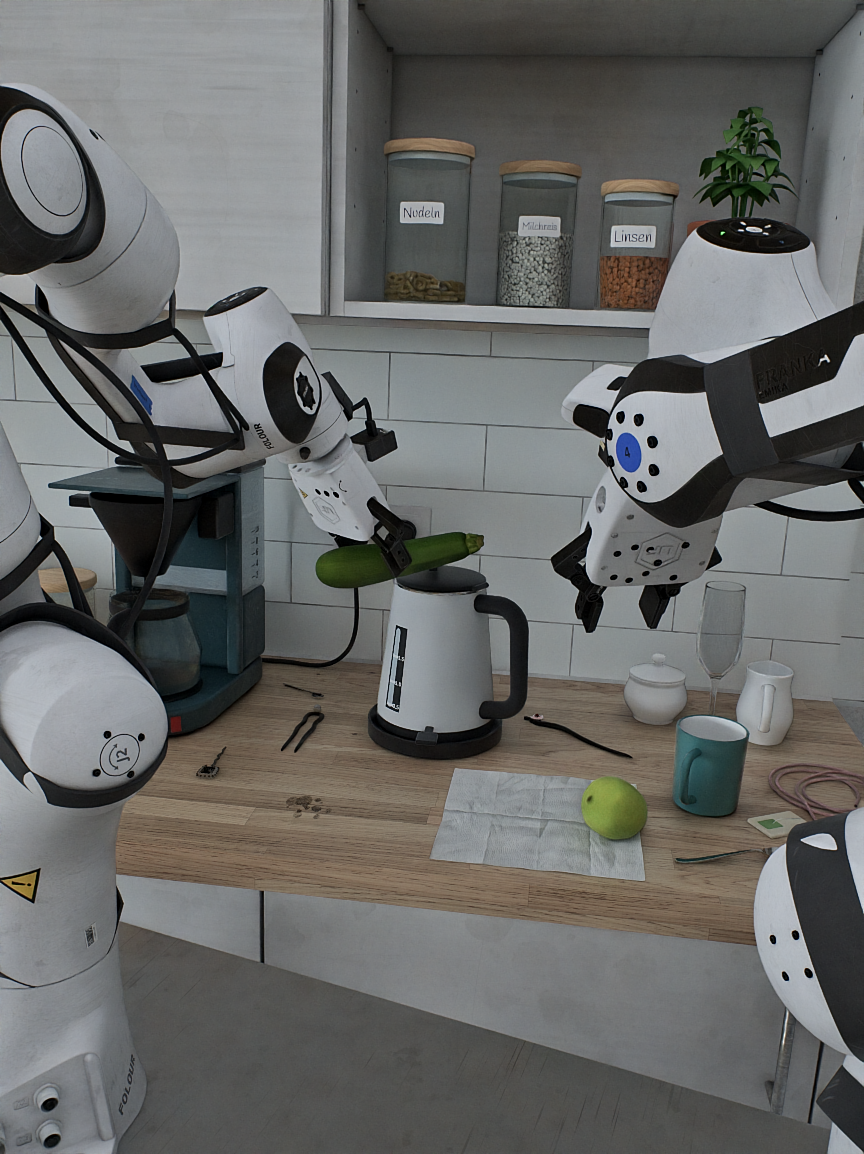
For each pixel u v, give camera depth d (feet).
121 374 2.886
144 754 2.060
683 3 3.678
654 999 3.480
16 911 2.220
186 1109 2.549
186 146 3.796
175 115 3.774
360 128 4.026
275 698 4.794
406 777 4.028
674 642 5.087
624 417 1.908
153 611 4.275
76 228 1.974
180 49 3.714
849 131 3.693
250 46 3.679
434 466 5.036
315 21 3.628
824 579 4.909
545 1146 2.478
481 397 4.921
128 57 3.746
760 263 1.979
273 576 5.295
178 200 3.848
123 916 3.695
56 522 5.389
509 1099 2.623
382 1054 2.765
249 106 3.730
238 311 3.167
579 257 4.669
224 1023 2.861
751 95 4.409
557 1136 2.510
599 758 4.272
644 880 3.343
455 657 4.167
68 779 1.966
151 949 3.177
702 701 4.967
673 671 4.646
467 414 4.951
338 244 3.902
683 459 1.816
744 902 3.243
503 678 5.179
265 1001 2.958
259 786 3.904
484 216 4.682
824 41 4.091
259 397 3.028
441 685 4.173
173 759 4.108
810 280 1.995
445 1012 3.607
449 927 3.521
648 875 3.380
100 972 2.390
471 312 3.896
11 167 1.809
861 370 1.498
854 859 1.421
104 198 2.288
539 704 4.847
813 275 2.007
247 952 3.660
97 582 5.441
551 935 3.474
